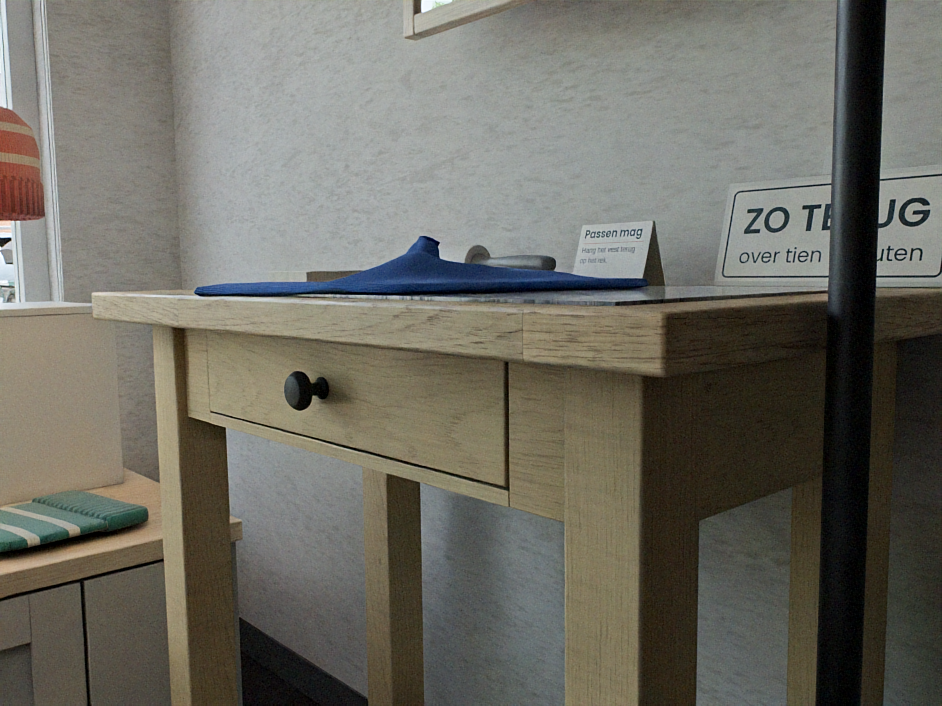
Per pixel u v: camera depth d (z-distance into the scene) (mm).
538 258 988
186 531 975
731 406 560
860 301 471
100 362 1388
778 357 473
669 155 926
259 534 1713
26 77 1742
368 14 1309
